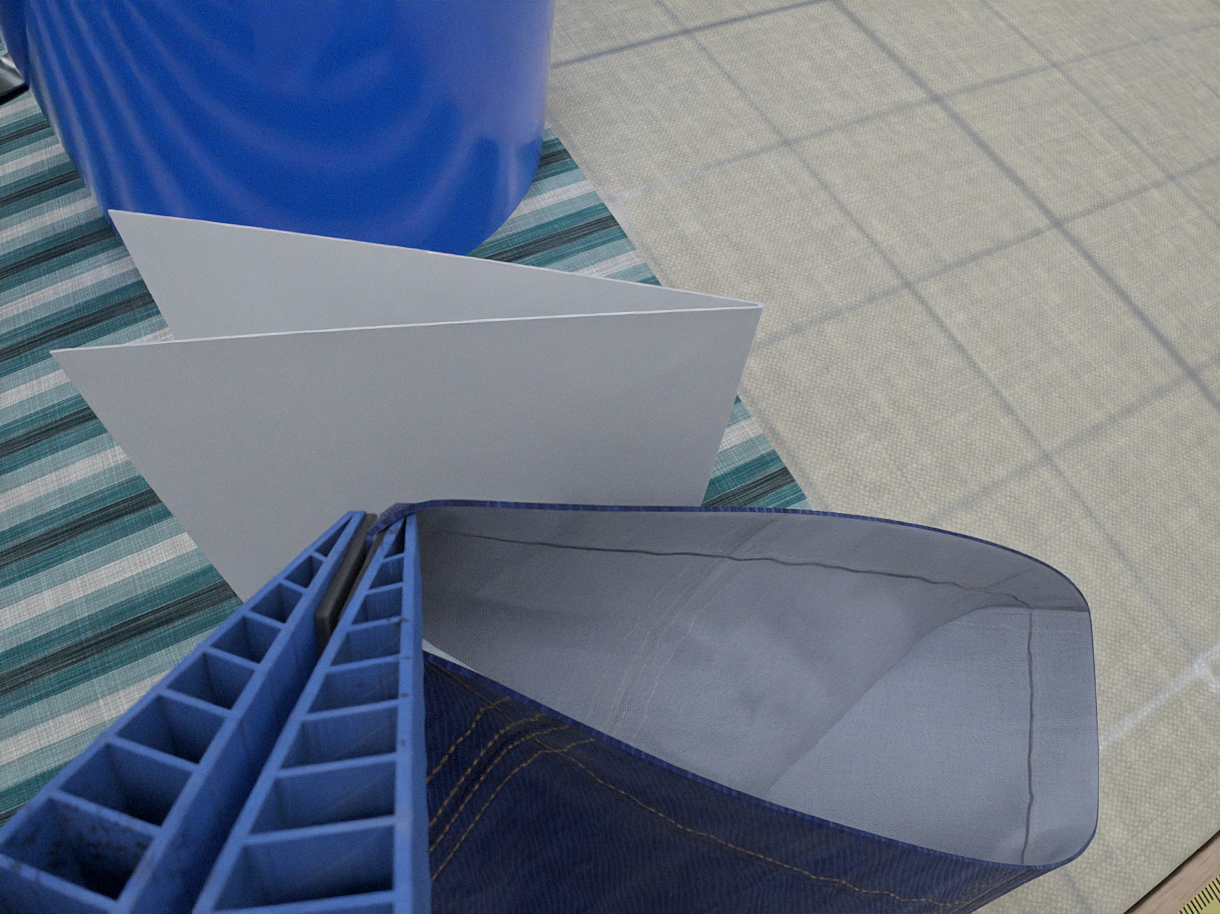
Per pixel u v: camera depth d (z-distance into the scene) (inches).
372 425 7.20
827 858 7.68
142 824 3.16
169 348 6.04
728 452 14.00
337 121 11.59
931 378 15.02
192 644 11.91
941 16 20.45
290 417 6.96
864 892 8.15
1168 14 21.80
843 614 10.13
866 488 13.89
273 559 9.16
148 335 14.36
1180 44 21.10
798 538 8.62
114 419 6.68
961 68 19.45
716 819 7.21
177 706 3.96
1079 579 13.34
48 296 14.64
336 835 3.22
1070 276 16.48
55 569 12.25
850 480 13.94
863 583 9.74
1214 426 14.99
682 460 8.31
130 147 11.58
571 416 7.44
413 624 4.72
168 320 7.74
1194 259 17.06
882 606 10.26
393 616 5.12
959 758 11.69
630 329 6.52
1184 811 11.60
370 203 13.15
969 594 10.66
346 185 12.64
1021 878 8.63
